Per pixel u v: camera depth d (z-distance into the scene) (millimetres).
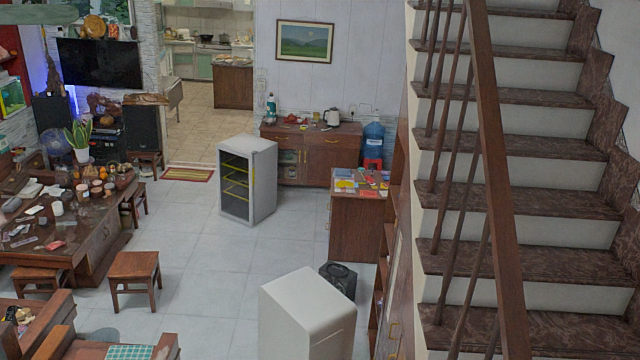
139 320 3801
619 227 2108
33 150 5157
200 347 3592
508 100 2339
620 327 1977
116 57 5567
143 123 5571
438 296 2029
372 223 4437
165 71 8895
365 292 4270
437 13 2272
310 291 2918
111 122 5775
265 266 4521
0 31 5086
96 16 5341
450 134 2374
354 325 2874
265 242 4874
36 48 5510
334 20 5383
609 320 2012
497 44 2691
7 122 5082
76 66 5632
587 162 2235
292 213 5417
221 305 4012
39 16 966
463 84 2573
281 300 2830
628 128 2106
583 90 2475
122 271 3728
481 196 2185
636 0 2104
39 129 5495
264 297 2937
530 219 2114
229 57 8403
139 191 4910
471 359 1866
